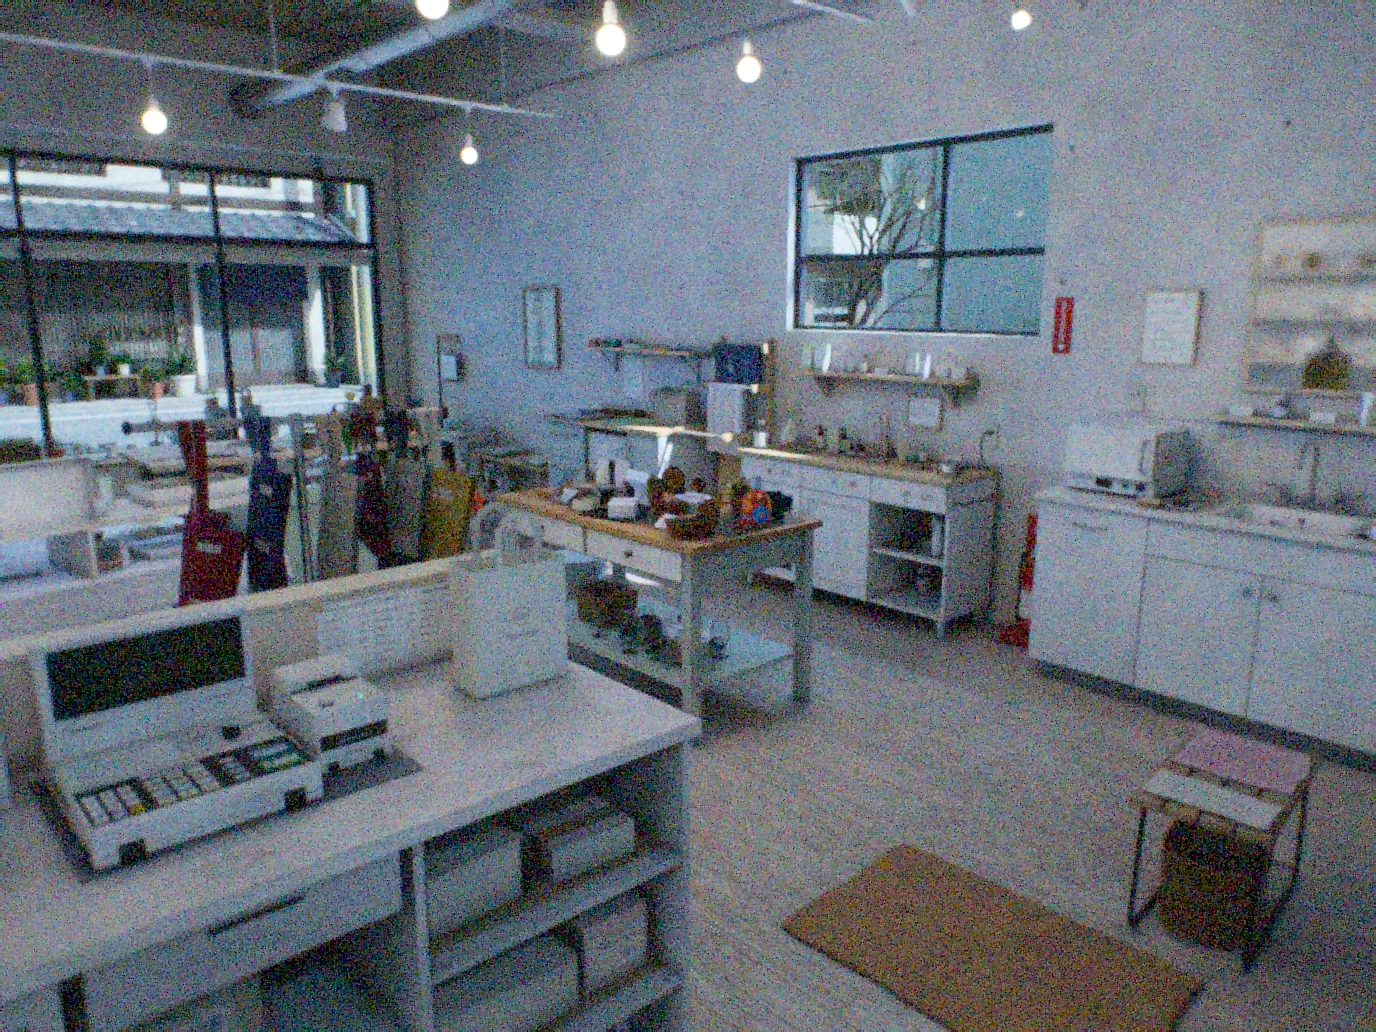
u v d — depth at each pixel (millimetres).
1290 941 2672
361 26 8212
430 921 1645
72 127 7601
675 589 5910
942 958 2593
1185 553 3954
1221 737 2976
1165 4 4221
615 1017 1854
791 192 5892
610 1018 1845
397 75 8882
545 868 1822
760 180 6030
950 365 5235
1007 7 4735
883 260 5540
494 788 1573
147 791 1433
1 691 1604
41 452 7528
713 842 3157
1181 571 3975
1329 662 3628
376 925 1649
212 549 2178
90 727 1553
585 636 4408
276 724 1727
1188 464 4403
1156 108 4305
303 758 1526
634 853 1911
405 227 9365
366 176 9163
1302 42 3876
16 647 1647
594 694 1947
